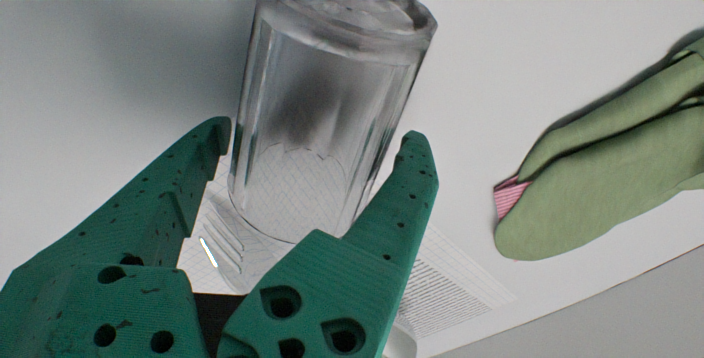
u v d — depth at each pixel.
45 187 0.135
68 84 0.106
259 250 0.170
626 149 0.139
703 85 0.131
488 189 0.172
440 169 0.158
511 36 0.116
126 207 0.079
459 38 0.115
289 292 0.055
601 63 0.128
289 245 0.183
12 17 0.087
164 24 0.099
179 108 0.120
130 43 0.101
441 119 0.138
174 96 0.116
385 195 0.090
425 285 0.232
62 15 0.091
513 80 0.129
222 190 0.150
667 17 0.116
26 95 0.105
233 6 0.099
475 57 0.121
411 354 0.216
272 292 0.054
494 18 0.111
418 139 0.111
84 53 0.100
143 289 0.051
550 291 0.273
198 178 0.100
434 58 0.120
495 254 0.217
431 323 0.281
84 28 0.095
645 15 0.114
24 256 0.165
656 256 0.263
